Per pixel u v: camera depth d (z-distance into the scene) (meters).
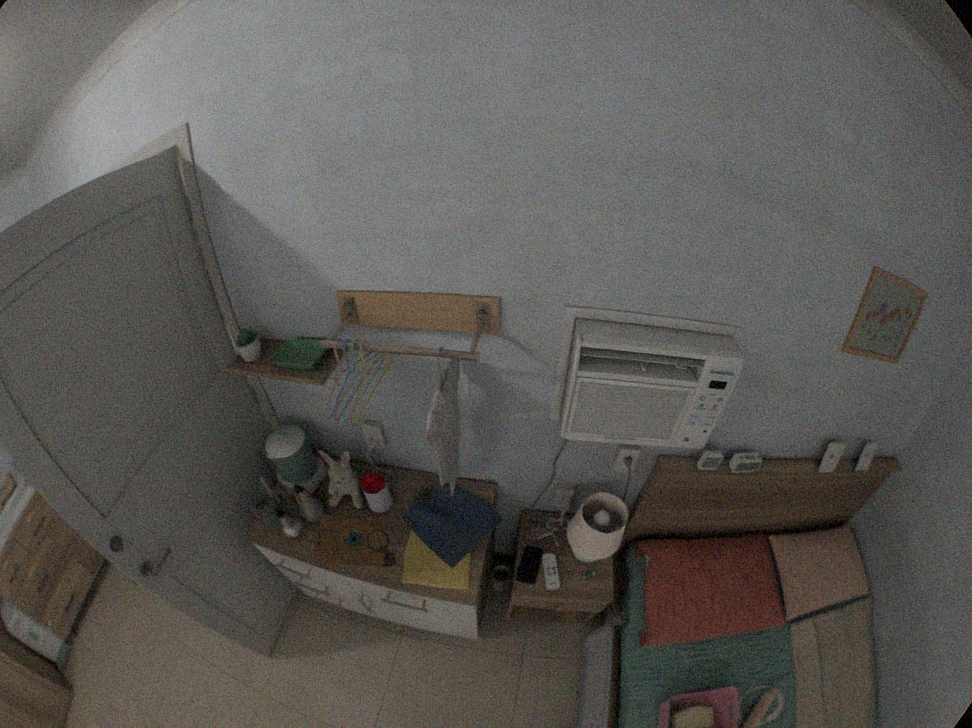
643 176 0.674
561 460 1.254
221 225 0.913
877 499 0.998
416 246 0.877
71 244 0.486
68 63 0.306
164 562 0.822
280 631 1.428
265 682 1.179
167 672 1.035
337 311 1.039
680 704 0.777
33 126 0.449
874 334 0.689
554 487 1.357
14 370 0.351
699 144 0.596
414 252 0.888
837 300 0.689
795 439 1.007
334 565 1.093
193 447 1.021
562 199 0.746
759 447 1.060
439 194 0.788
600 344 0.815
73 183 0.829
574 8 0.476
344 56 0.598
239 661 1.237
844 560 0.939
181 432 0.966
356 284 0.972
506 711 1.176
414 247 0.880
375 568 1.095
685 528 1.326
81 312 0.558
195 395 1.037
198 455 1.045
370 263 0.926
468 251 0.863
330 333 1.094
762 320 0.797
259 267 0.987
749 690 0.740
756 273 0.730
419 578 1.067
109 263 0.627
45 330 0.445
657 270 0.796
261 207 0.863
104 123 0.667
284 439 1.219
